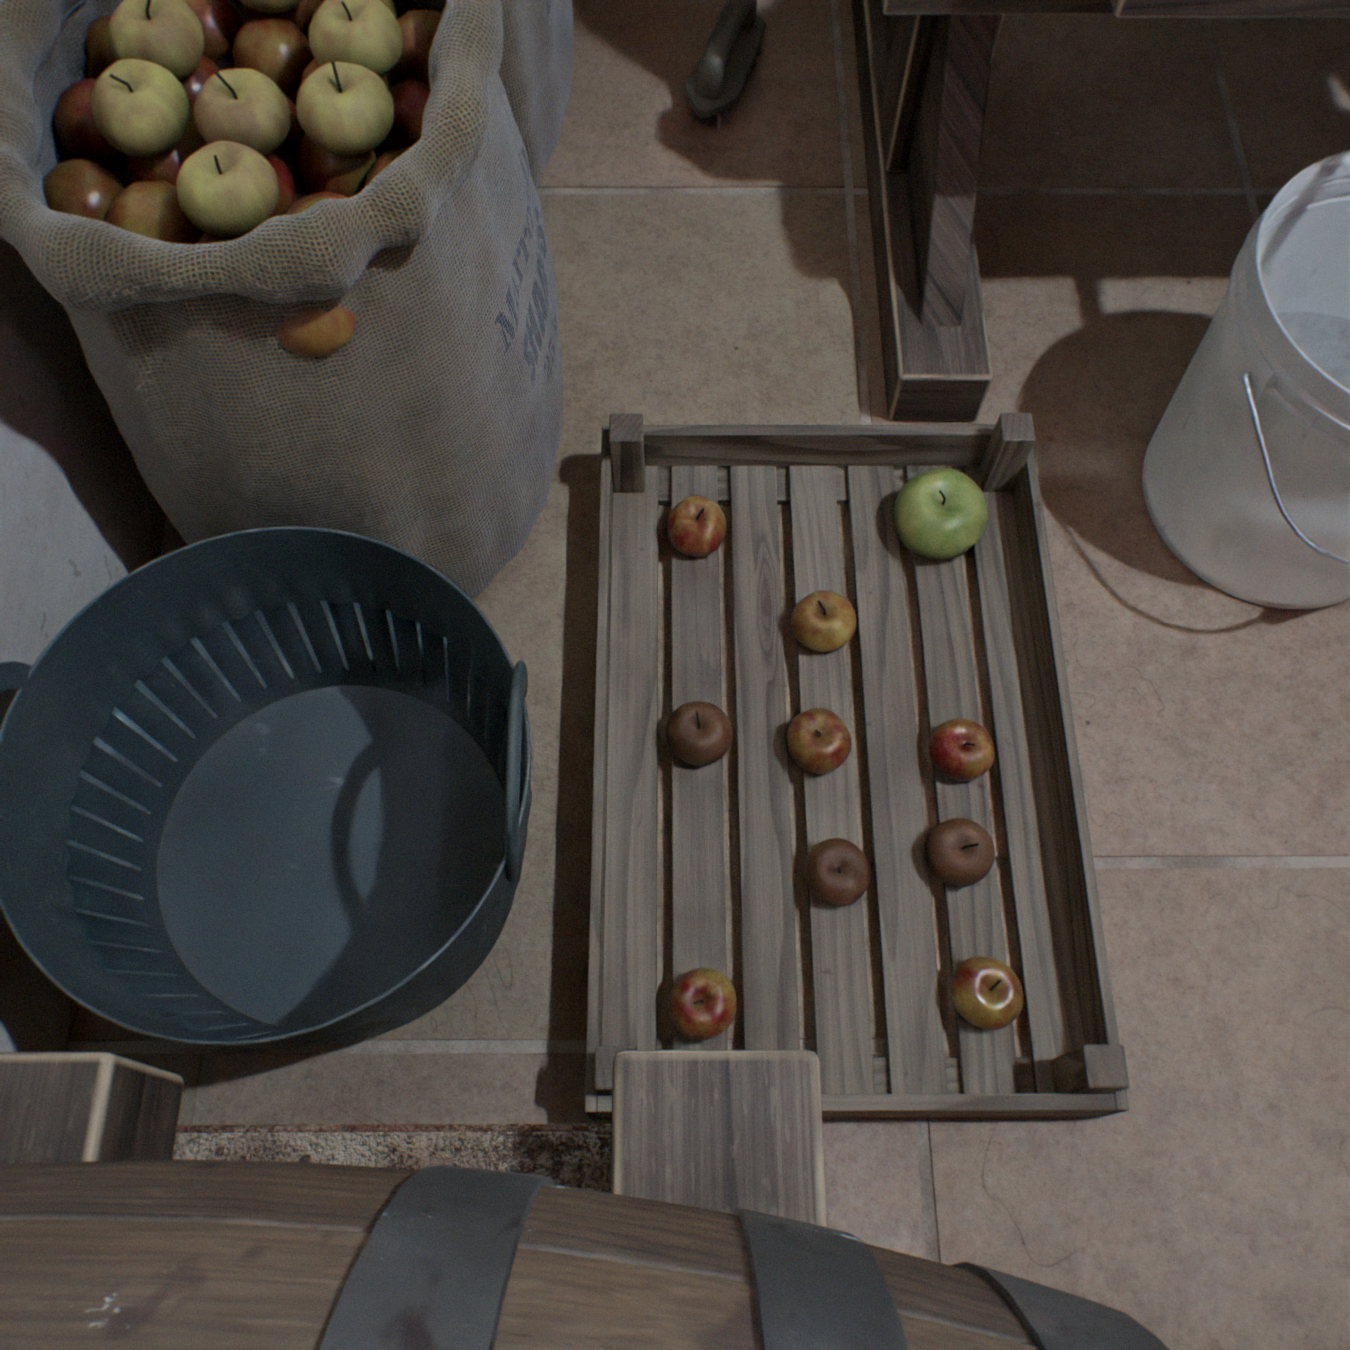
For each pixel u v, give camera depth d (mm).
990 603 1113
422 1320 251
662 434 1126
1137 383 1231
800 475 1167
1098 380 1233
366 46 812
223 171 766
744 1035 961
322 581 932
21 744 834
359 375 825
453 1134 663
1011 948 1004
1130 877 1028
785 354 1245
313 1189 312
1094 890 956
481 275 867
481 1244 282
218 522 952
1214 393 1005
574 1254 289
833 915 998
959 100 1075
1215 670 1105
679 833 1026
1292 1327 894
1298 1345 890
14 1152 565
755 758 1052
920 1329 281
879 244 1254
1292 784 1062
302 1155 658
